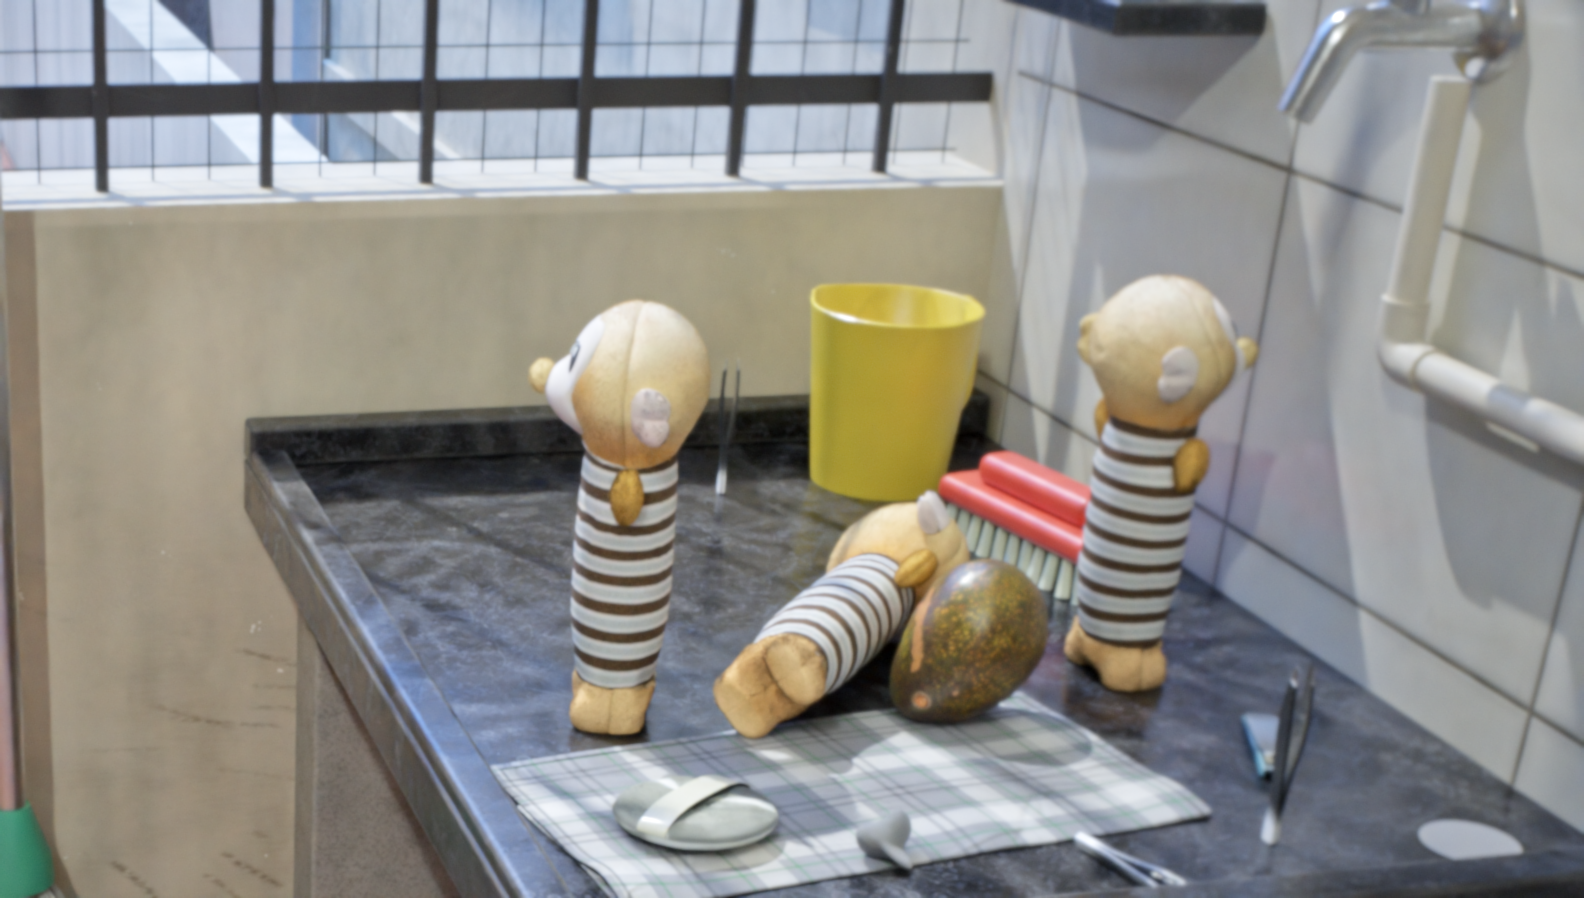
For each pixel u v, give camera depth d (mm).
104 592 1760
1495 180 1255
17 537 1728
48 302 1661
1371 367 1368
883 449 1656
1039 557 1524
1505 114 1244
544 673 1384
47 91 1654
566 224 1715
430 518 1621
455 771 1229
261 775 1850
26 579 1743
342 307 1706
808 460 1753
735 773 1260
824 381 1663
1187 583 1538
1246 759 1295
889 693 1367
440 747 1255
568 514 1634
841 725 1322
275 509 1634
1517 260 1244
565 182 1742
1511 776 1278
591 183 1741
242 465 1741
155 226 1654
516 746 1292
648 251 1736
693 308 1762
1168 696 1371
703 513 1642
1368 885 1100
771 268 1761
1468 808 1245
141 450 1720
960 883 1159
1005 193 1768
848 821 1212
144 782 1832
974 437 1812
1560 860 1126
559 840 1184
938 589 1303
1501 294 1258
